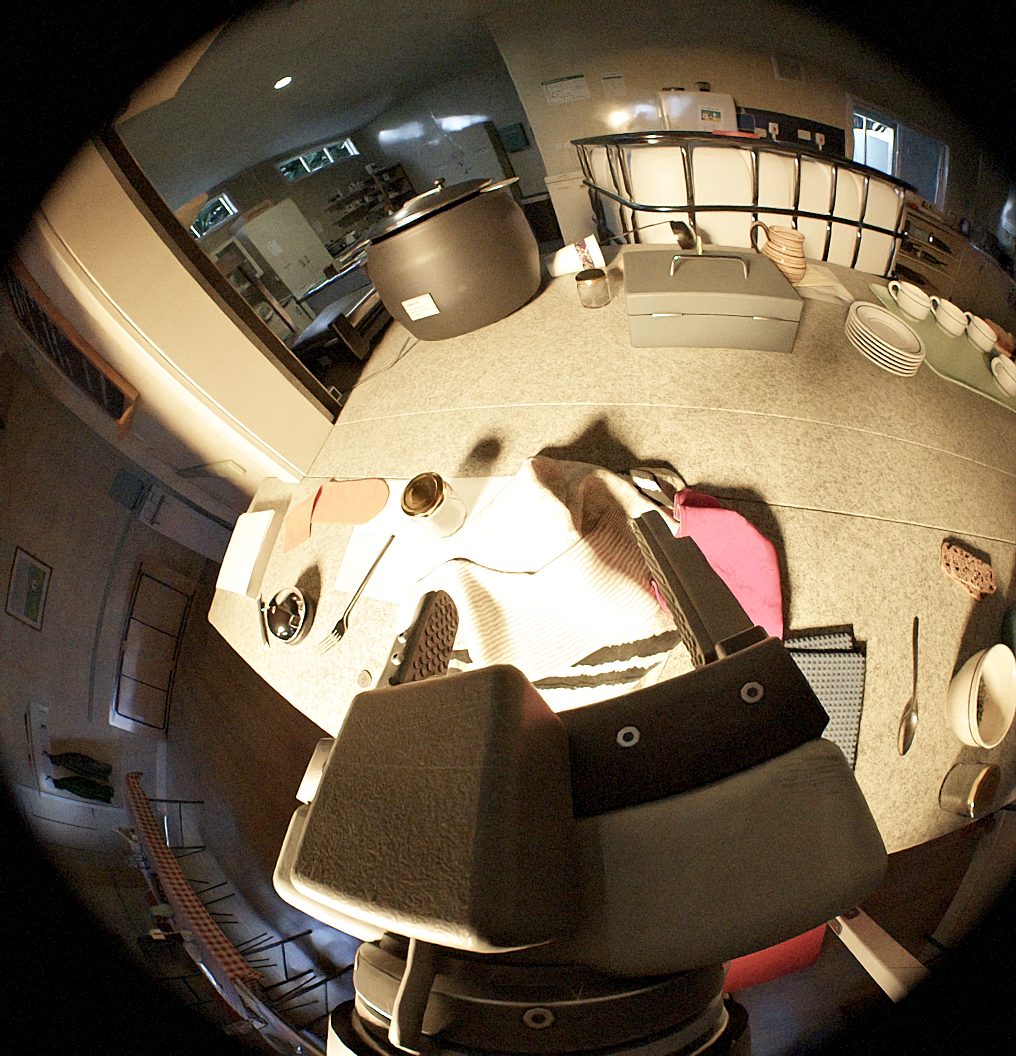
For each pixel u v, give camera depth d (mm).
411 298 466
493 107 2393
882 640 196
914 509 224
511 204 409
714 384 372
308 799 50
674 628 258
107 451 1205
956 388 235
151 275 164
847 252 574
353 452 524
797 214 510
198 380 310
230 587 454
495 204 385
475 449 433
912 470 239
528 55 918
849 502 259
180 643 1886
